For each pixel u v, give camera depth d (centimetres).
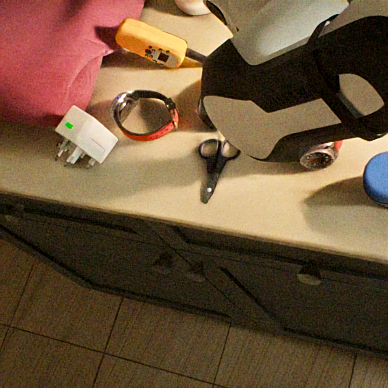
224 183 89.7
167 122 94.2
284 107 41.6
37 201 110.6
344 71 34.2
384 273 91.0
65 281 191.6
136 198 93.3
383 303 105.5
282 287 115.5
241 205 87.5
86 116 92.0
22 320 191.2
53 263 156.4
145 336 176.8
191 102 96.7
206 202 88.8
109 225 110.0
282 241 84.2
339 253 81.8
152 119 97.8
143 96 98.4
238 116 47.2
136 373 173.6
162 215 90.9
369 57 32.2
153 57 98.0
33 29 103.0
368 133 36.7
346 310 117.2
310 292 112.9
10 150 104.4
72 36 98.8
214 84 47.8
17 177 101.8
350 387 155.1
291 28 47.0
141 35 94.6
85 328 183.6
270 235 84.6
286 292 118.0
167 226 98.2
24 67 97.1
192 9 101.0
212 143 92.8
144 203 92.5
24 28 103.4
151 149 95.7
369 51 32.1
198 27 101.9
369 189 76.9
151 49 96.2
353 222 81.6
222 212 88.0
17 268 198.8
